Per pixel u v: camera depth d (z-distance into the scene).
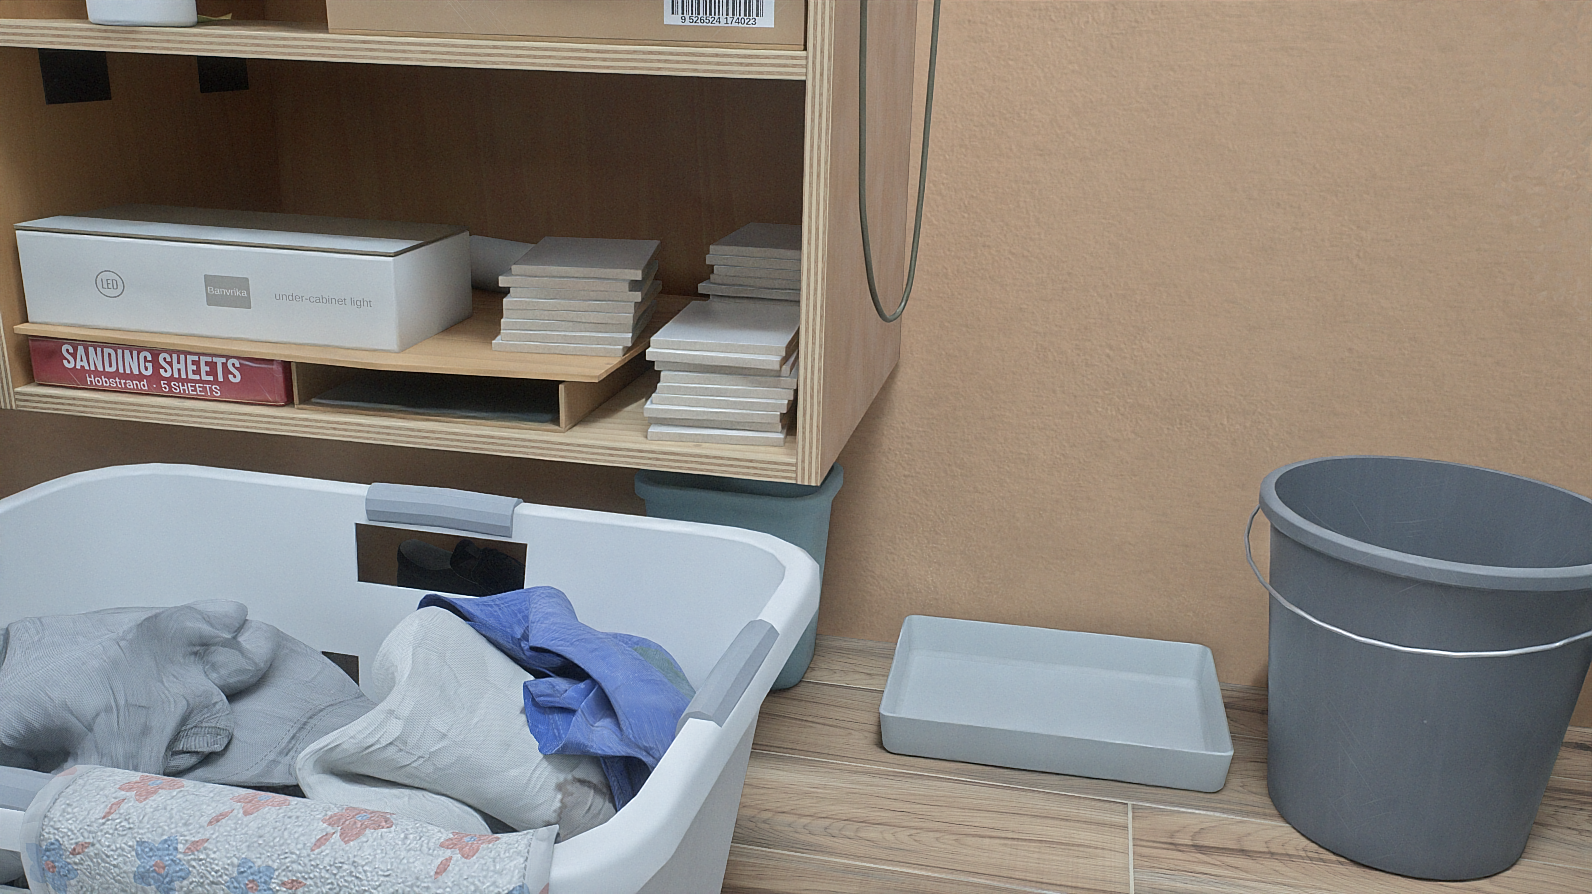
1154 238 1.349
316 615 1.128
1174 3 1.285
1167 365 1.382
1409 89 1.264
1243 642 1.448
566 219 1.468
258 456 1.645
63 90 1.203
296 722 0.954
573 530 1.061
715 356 1.072
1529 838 1.204
